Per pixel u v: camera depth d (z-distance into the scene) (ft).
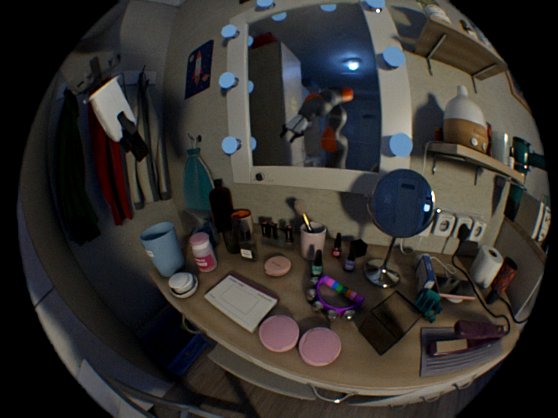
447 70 0.546
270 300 1.051
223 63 1.503
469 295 0.601
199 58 1.567
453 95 0.656
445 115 0.623
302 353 0.657
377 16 0.534
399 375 0.410
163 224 1.356
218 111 1.843
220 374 1.845
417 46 0.527
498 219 0.704
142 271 2.445
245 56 1.287
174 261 1.239
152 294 2.619
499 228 0.705
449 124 0.602
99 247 1.549
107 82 0.249
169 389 1.172
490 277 0.532
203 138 2.131
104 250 1.649
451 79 0.575
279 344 0.714
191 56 1.593
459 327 0.318
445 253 1.255
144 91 1.653
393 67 0.790
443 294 0.757
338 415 1.012
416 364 0.422
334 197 1.675
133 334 1.783
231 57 1.325
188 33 1.374
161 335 2.331
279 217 2.083
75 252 1.022
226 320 0.910
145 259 2.536
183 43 1.509
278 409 1.261
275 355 0.691
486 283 0.566
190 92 1.892
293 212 1.965
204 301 1.044
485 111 0.455
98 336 0.519
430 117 0.914
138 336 1.953
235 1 0.881
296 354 0.693
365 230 1.654
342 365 0.588
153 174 2.269
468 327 0.285
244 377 1.071
